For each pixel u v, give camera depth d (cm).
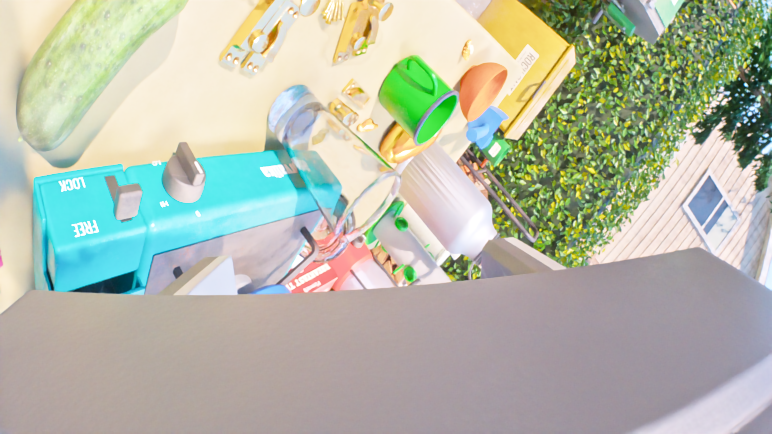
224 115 35.2
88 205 22.4
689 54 216.1
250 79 34.6
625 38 238.5
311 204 44.2
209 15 26.1
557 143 278.4
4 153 17.4
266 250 42.9
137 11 16.5
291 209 41.3
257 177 37.6
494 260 9.2
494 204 314.7
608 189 268.6
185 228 29.0
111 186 24.8
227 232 34.5
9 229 20.8
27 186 20.7
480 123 95.4
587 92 261.6
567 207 286.2
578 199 272.7
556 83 239.4
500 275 8.8
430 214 79.0
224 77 31.9
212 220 31.4
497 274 9.0
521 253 8.6
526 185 300.3
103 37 15.9
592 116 263.4
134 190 23.4
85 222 21.5
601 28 254.0
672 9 169.9
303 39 36.2
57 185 21.1
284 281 43.9
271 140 43.9
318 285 69.4
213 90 31.9
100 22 15.5
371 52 46.3
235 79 33.1
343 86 47.3
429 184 78.1
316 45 38.2
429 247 105.4
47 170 21.8
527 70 226.8
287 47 35.3
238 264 40.0
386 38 46.4
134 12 16.4
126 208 23.4
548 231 285.9
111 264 24.1
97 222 22.3
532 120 286.2
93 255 21.9
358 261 77.9
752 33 176.8
